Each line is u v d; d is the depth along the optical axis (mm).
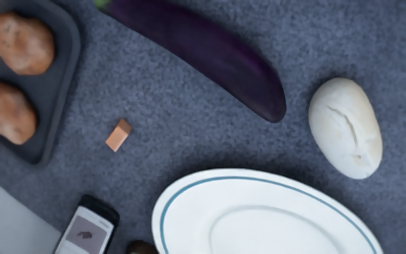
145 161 410
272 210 411
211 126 378
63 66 365
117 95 375
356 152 315
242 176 370
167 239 431
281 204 388
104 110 386
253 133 375
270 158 386
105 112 387
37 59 333
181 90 363
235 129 375
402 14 294
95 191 444
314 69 334
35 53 330
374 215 404
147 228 461
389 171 373
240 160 392
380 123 349
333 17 308
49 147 399
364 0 295
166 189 390
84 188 445
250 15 319
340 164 331
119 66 360
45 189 458
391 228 411
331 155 331
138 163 413
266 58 336
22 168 448
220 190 386
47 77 374
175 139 391
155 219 415
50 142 395
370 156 318
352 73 329
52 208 473
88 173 432
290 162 385
